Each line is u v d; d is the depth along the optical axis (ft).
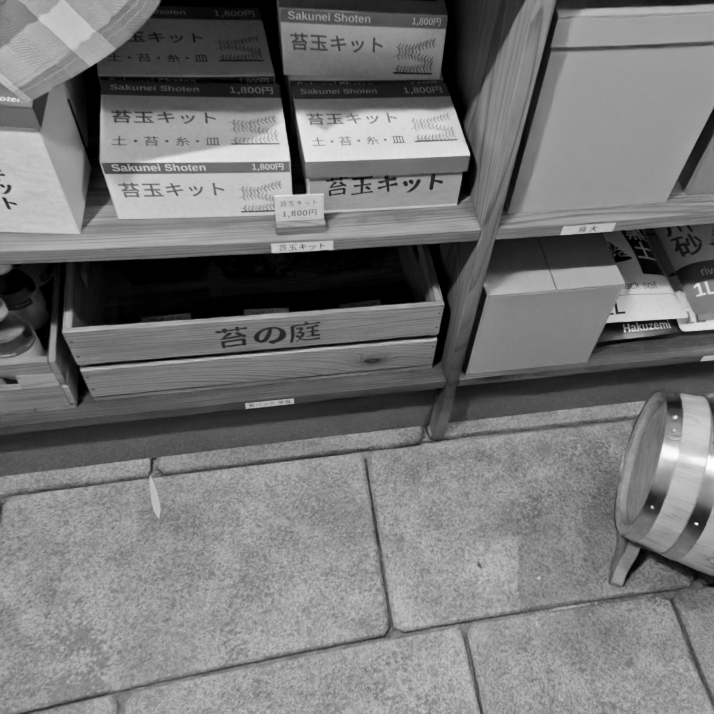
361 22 3.079
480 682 3.966
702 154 3.382
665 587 4.381
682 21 2.729
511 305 3.791
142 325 3.482
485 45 2.981
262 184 3.008
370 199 3.188
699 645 4.218
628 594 4.338
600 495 4.656
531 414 4.930
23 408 3.757
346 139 3.049
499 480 4.629
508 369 4.280
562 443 4.834
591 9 2.650
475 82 3.148
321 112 3.121
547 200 3.316
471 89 3.211
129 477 4.379
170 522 4.244
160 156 2.858
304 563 4.196
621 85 2.905
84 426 4.055
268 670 3.878
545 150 3.082
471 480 4.606
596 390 4.847
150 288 4.270
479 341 3.994
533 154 3.086
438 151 3.078
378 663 3.954
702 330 4.629
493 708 3.903
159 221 3.055
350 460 4.582
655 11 2.685
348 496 4.449
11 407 3.733
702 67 2.922
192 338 3.605
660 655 4.159
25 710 3.695
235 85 3.140
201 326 3.547
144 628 3.926
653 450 3.981
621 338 4.408
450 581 4.238
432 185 3.196
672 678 4.101
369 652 3.979
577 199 3.349
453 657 4.015
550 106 2.912
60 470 4.346
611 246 4.488
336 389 4.075
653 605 4.309
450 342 4.014
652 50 2.812
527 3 2.528
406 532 4.368
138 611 3.968
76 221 2.931
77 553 4.100
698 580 4.471
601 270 3.873
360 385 4.108
